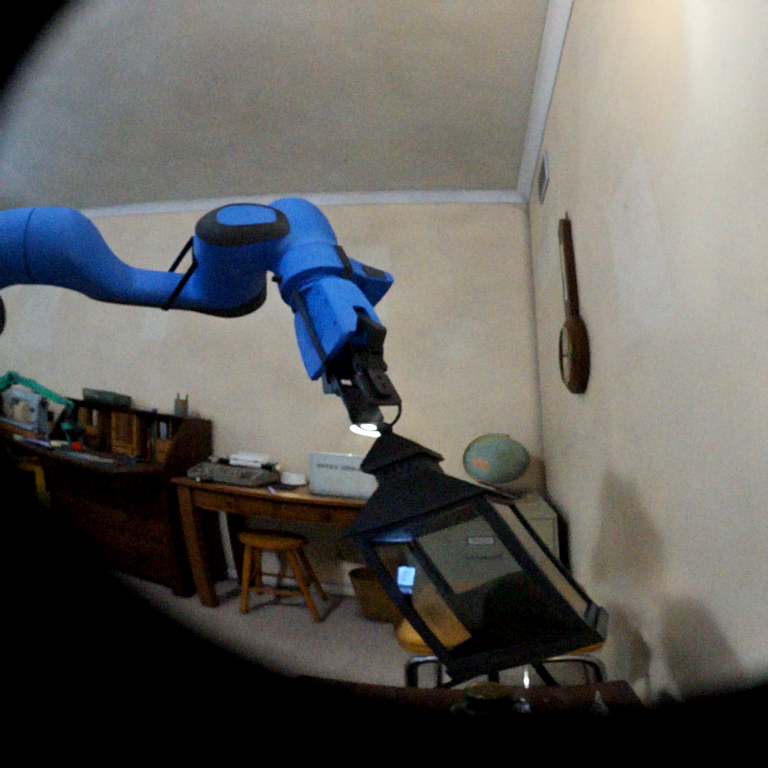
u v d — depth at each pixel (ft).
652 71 2.318
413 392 7.038
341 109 5.980
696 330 1.952
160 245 7.625
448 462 6.610
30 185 6.262
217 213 1.621
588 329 3.979
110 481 4.399
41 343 6.367
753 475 1.385
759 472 1.352
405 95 5.834
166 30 3.859
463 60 5.258
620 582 2.628
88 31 3.381
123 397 5.899
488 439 6.112
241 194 7.971
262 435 6.440
